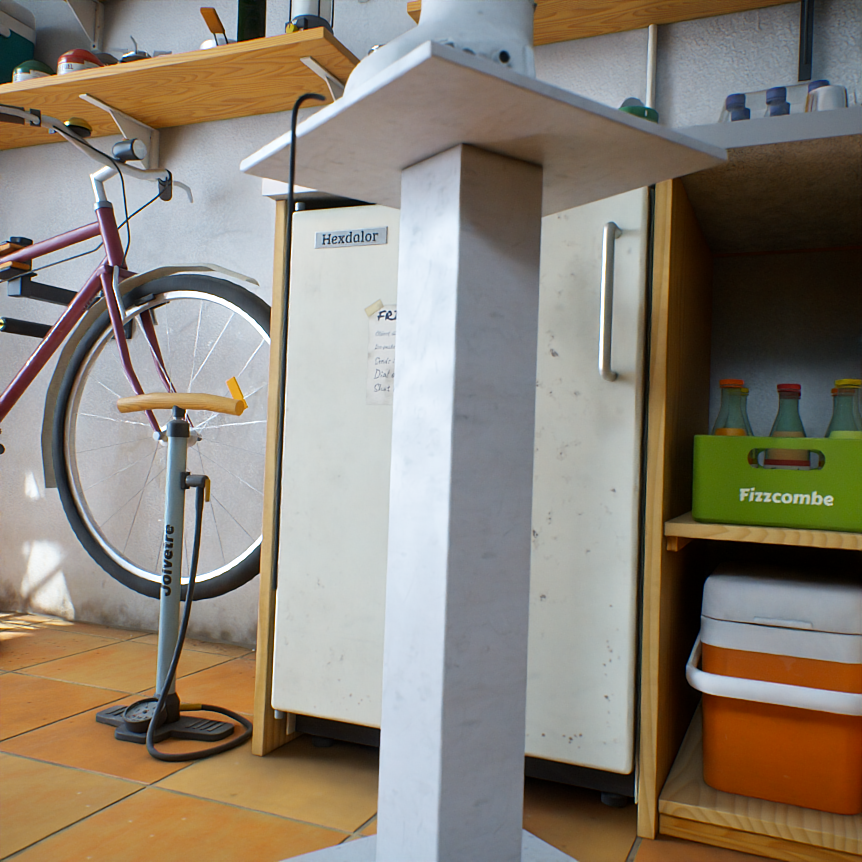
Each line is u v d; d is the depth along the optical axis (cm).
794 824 103.7
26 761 127.5
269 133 207.3
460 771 76.3
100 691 163.2
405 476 81.6
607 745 110.6
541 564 115.0
